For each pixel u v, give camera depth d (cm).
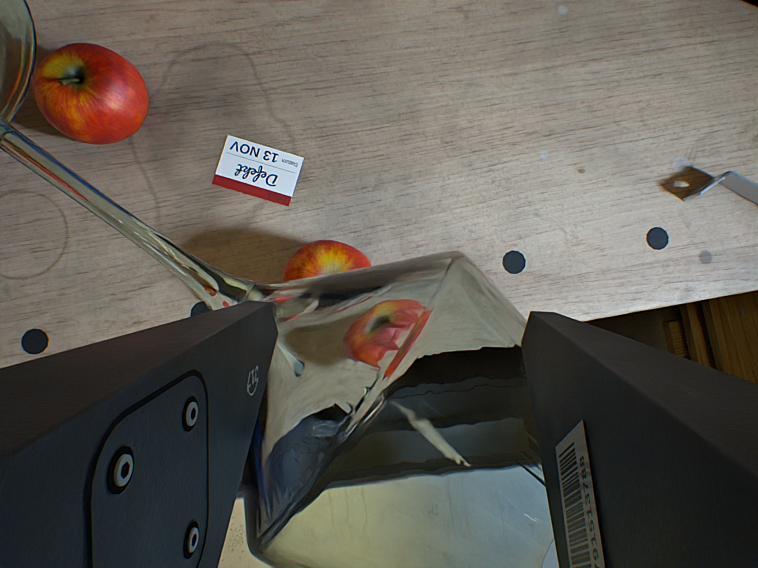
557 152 41.8
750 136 43.2
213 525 8.3
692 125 42.9
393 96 41.1
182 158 39.4
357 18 41.4
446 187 40.8
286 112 40.3
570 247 41.2
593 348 7.8
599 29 42.9
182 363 6.9
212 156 39.6
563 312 40.8
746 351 114.4
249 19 40.7
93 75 33.6
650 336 132.6
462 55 41.8
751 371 114.0
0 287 37.7
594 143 42.1
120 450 5.4
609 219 41.7
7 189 38.3
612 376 6.6
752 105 43.4
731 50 43.7
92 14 39.8
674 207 42.2
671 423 5.1
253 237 39.4
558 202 41.4
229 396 8.8
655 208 42.0
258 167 39.8
